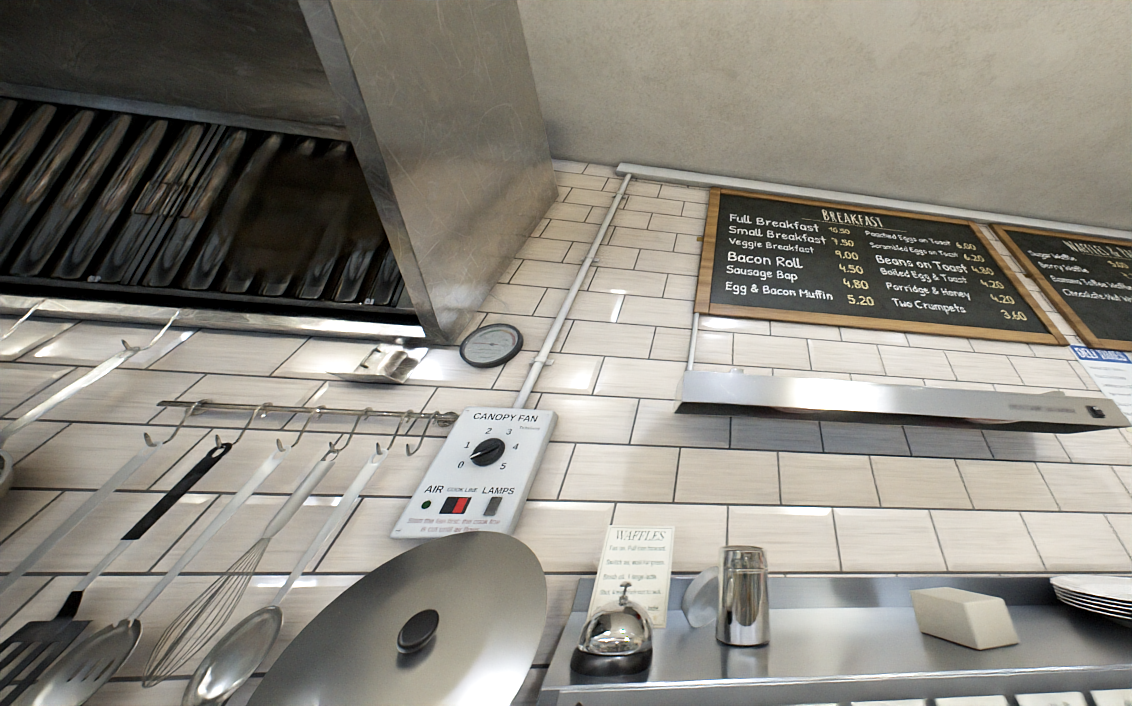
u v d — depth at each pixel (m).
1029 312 1.224
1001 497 0.775
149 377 0.682
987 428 0.818
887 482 0.760
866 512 0.713
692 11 0.997
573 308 0.950
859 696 0.368
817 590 0.609
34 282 0.723
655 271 1.098
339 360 0.760
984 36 1.033
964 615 0.473
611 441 0.732
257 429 0.652
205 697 0.427
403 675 0.386
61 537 0.503
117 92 0.804
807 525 0.680
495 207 0.875
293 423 0.667
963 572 0.668
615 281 1.041
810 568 0.635
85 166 0.779
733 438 0.775
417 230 0.631
